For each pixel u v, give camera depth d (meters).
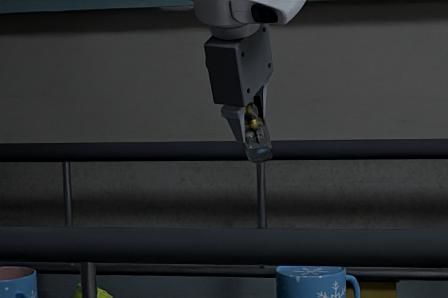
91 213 1.823
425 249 0.839
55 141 1.825
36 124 1.829
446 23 1.662
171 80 1.769
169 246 0.885
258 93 1.362
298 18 1.711
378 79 1.695
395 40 1.682
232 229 0.884
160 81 1.773
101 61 1.791
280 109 1.734
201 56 1.753
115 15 1.777
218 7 1.220
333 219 1.733
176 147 1.665
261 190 1.650
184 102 1.768
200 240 0.880
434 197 1.694
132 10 1.770
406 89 1.687
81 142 1.815
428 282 1.687
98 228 0.910
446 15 1.661
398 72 1.687
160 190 1.792
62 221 1.837
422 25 1.671
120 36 1.779
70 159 1.709
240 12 1.218
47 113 1.823
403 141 1.592
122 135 1.798
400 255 0.844
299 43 1.716
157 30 1.764
